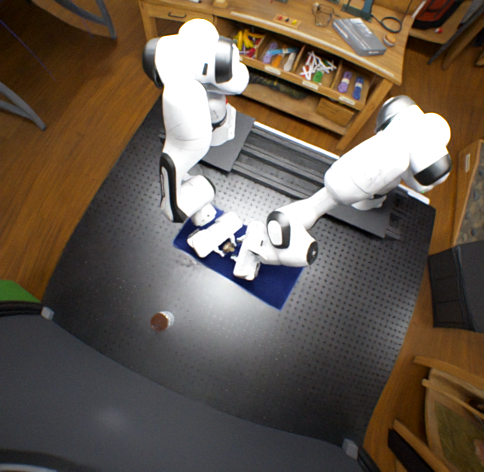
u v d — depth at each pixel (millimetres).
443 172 525
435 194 2263
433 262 2004
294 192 1184
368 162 552
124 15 2648
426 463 1555
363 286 1133
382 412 1749
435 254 1974
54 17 2563
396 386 1808
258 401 989
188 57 561
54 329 931
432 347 1900
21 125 2198
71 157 2136
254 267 887
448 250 1814
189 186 842
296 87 2089
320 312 1094
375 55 1471
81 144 2172
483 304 1592
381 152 534
